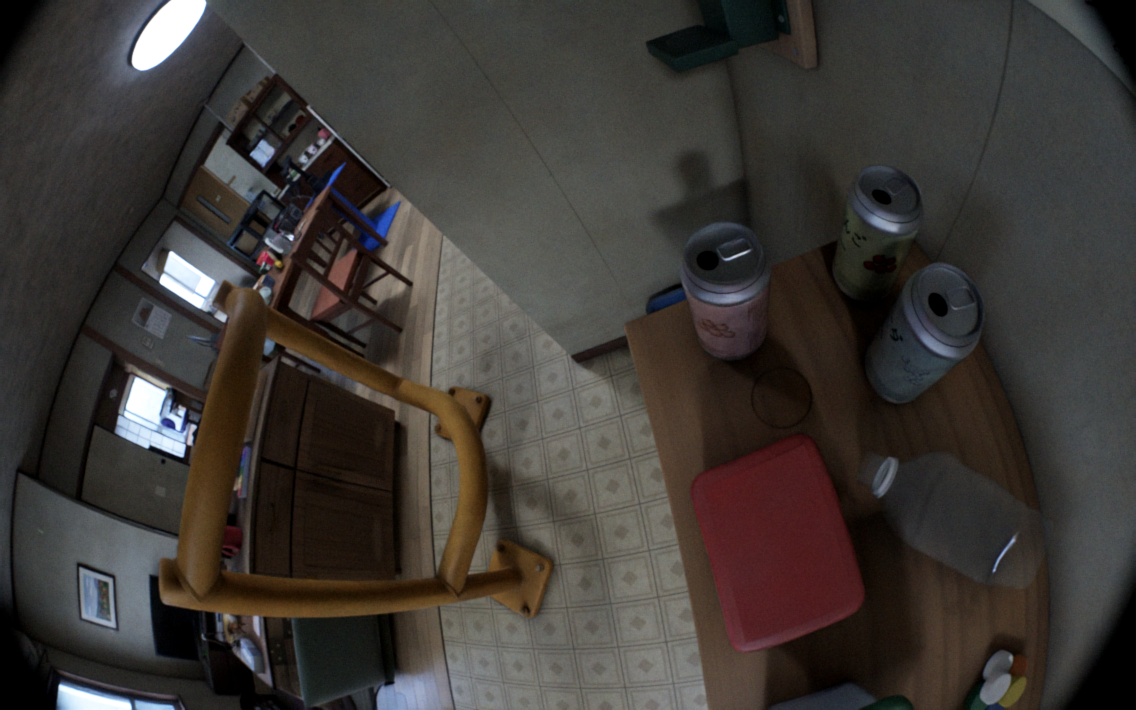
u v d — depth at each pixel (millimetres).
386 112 502
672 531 939
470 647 989
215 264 3839
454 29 408
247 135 2581
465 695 887
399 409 1699
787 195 546
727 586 174
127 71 504
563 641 894
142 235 2289
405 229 2609
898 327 165
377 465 1368
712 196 772
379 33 381
